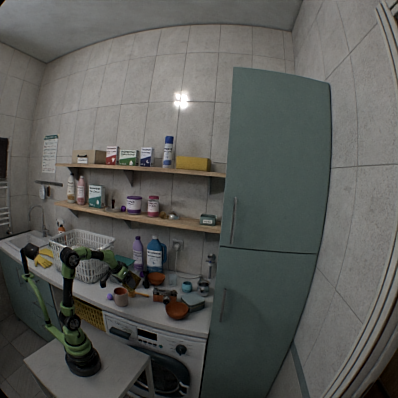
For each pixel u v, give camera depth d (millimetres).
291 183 748
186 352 872
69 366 531
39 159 1609
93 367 581
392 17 196
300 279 773
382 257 348
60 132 1536
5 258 1118
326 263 670
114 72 1407
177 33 1303
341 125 618
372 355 268
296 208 753
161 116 1383
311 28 775
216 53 1282
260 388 857
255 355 837
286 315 796
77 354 548
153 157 1322
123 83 1403
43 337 1139
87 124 1481
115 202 1495
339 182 641
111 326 929
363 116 461
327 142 709
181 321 907
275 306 799
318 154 720
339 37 513
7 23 623
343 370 332
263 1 909
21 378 656
